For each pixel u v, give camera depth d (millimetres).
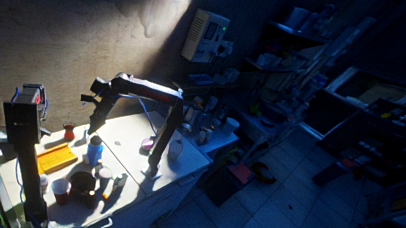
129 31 936
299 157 3730
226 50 1423
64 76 927
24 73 802
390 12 3687
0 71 742
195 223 2027
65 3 704
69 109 1103
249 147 2751
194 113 1402
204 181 2368
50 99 978
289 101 2423
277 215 2459
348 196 3334
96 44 893
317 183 3279
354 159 4150
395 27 3666
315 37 1797
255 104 1963
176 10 992
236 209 2308
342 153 4235
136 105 1428
